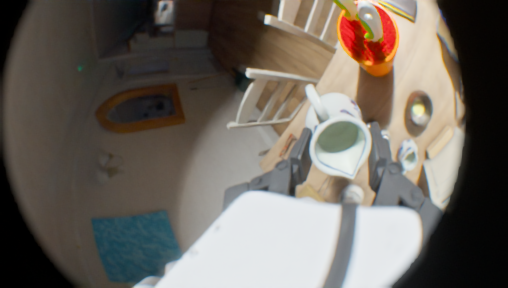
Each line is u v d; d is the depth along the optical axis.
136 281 0.263
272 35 1.413
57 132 0.690
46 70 0.460
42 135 0.421
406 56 0.122
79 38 1.046
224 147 1.358
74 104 1.081
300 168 0.085
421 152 0.098
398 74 0.159
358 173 0.290
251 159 1.326
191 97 1.790
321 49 0.948
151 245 0.536
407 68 0.129
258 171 1.242
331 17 0.392
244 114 0.708
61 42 0.626
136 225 0.601
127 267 0.324
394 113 0.186
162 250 0.537
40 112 0.413
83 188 0.595
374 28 0.069
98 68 1.785
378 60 0.113
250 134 1.567
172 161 1.108
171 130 1.340
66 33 0.674
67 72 0.909
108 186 0.735
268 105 0.716
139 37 2.386
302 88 1.225
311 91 0.083
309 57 1.078
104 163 0.771
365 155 0.060
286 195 0.062
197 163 1.162
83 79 1.377
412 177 0.111
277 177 0.077
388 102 0.201
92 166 0.771
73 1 0.521
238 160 1.286
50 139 0.550
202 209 0.882
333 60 0.336
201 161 1.186
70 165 0.640
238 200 0.066
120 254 0.378
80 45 1.129
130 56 2.271
